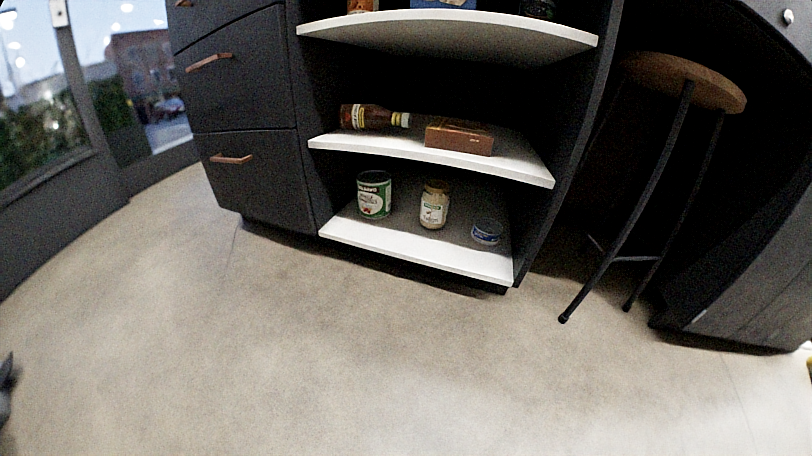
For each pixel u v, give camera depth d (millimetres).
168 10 265
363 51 539
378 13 270
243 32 293
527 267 451
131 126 942
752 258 193
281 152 453
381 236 598
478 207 752
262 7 258
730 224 259
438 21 265
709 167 325
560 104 358
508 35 280
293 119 406
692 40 170
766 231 161
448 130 401
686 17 130
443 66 717
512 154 453
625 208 736
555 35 218
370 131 535
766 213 161
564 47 259
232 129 456
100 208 751
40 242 390
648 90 488
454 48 480
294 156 449
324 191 587
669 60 189
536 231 412
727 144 256
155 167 1142
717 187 301
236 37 302
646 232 591
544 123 460
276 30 284
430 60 716
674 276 431
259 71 343
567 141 315
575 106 287
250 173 529
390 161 997
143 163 1040
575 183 814
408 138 486
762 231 171
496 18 232
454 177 948
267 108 392
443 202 575
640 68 263
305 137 456
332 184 615
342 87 517
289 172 481
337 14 386
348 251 703
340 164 625
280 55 314
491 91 721
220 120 449
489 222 615
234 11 265
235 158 469
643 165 631
